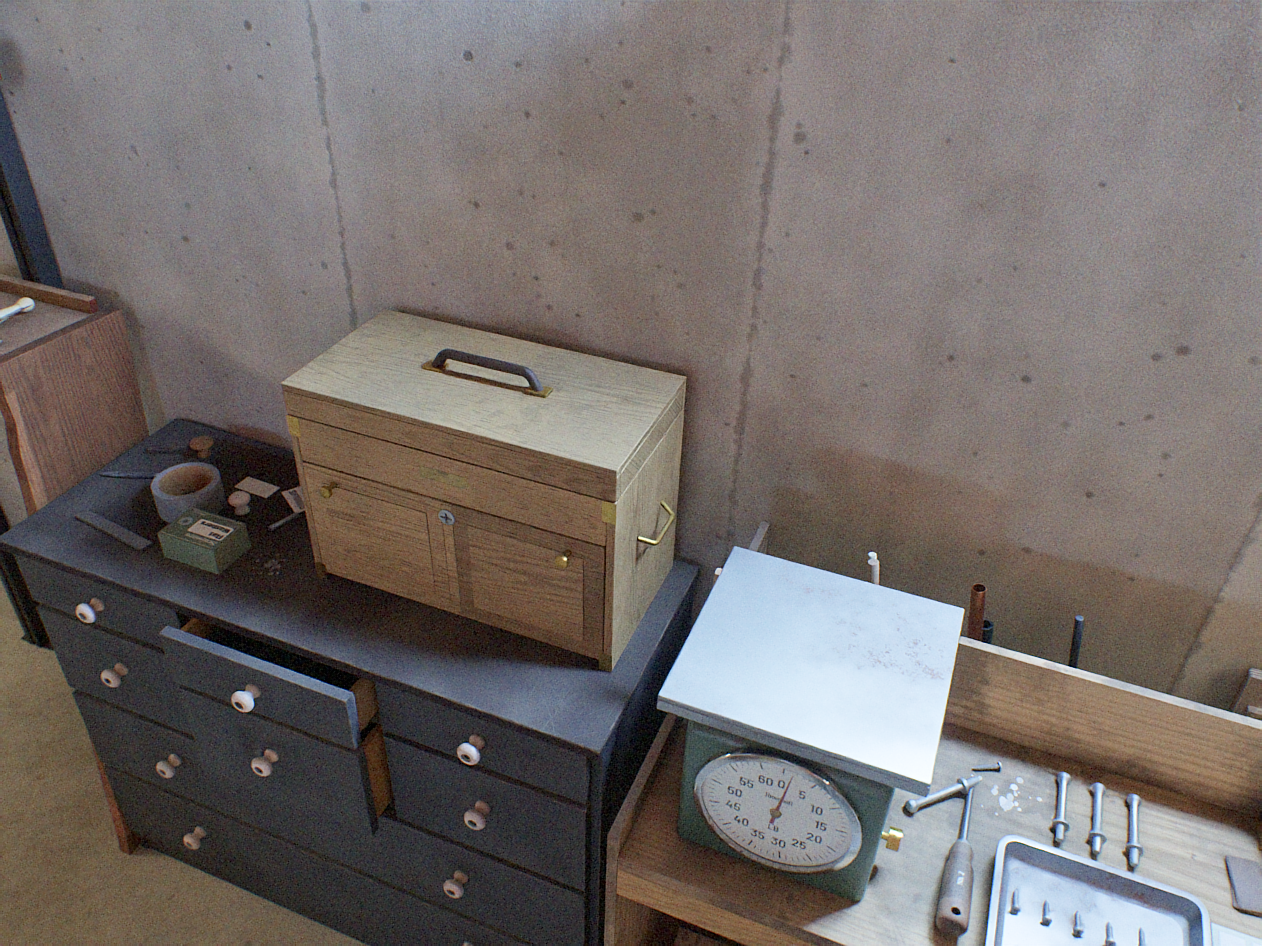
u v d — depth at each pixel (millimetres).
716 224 1205
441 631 1364
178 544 1442
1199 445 1124
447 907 1593
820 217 1151
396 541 1334
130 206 1562
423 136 1295
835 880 949
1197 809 1055
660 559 1410
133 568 1450
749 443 1354
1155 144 984
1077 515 1226
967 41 999
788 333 1245
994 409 1194
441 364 1293
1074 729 1080
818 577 1027
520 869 1439
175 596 1405
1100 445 1168
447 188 1323
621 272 1290
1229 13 907
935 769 1088
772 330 1251
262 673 1330
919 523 1319
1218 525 1165
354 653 1326
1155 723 1036
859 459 1302
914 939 929
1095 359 1117
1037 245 1077
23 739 2171
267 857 1732
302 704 1333
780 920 941
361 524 1343
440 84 1246
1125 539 1219
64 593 1512
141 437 1755
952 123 1044
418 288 1430
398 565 1360
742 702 887
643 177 1209
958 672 1099
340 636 1351
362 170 1359
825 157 1113
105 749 1751
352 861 1618
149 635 1481
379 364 1307
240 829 1714
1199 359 1075
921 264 1135
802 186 1140
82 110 1495
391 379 1276
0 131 1546
